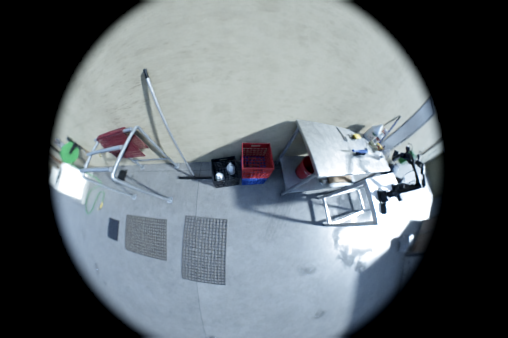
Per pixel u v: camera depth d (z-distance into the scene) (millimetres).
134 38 193
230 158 1441
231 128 1063
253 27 319
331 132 906
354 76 472
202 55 441
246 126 1050
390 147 1319
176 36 297
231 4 193
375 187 700
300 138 1241
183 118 874
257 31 339
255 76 603
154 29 209
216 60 485
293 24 280
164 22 197
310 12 190
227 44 402
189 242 1130
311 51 408
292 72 562
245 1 181
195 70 520
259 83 651
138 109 661
